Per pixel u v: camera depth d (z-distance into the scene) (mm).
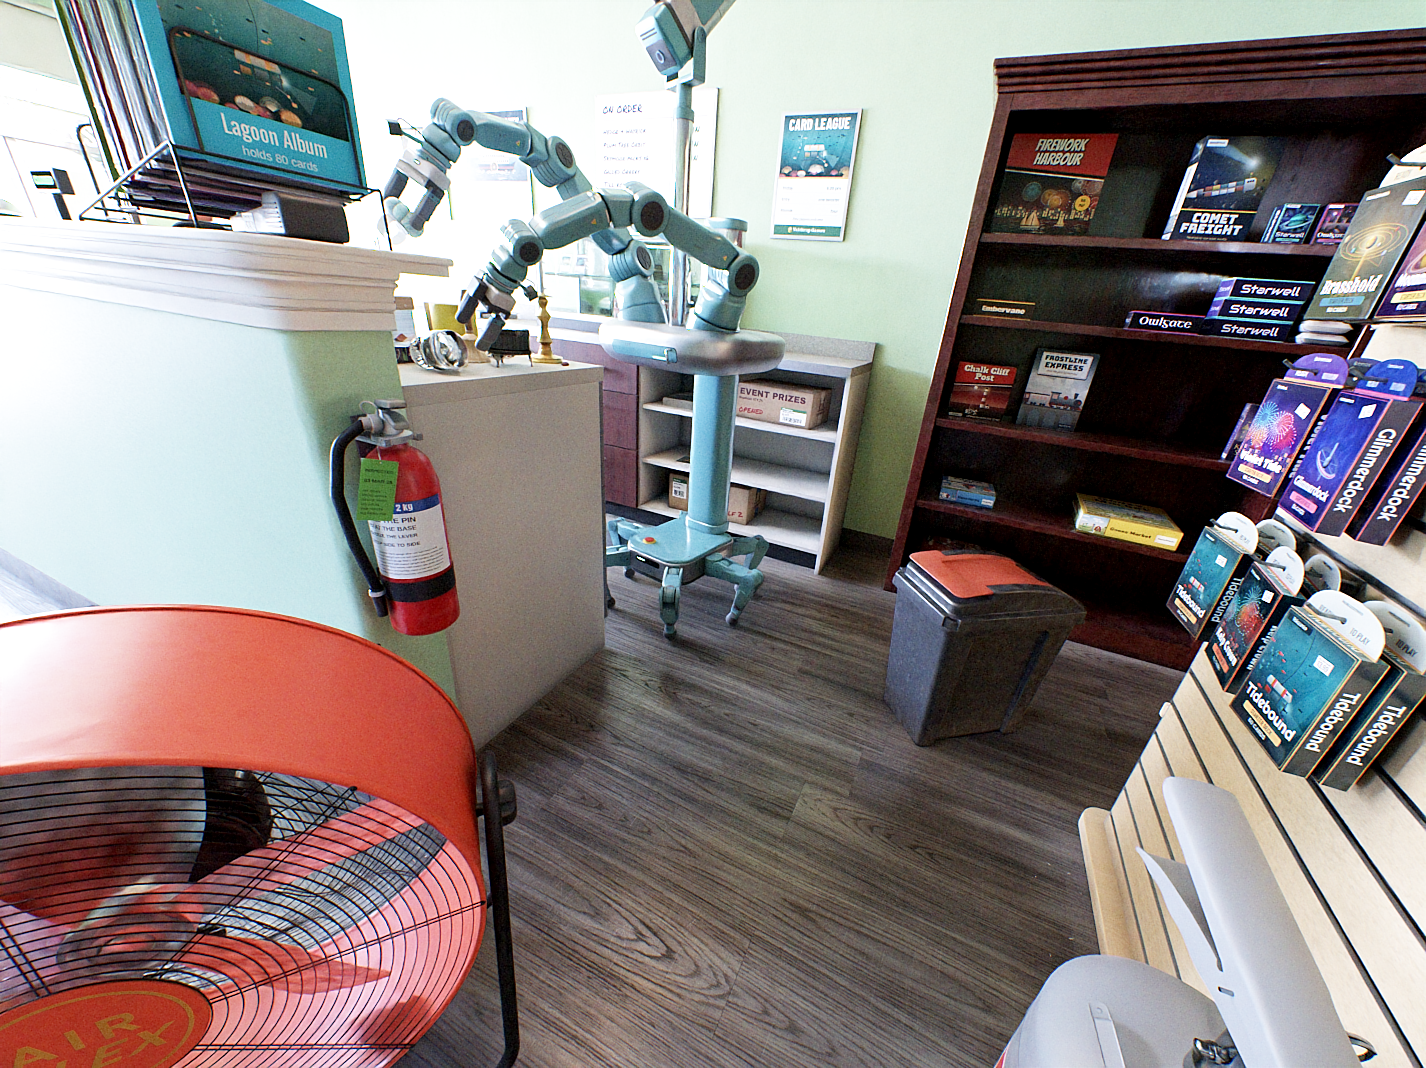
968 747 1456
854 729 1482
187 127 665
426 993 689
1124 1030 381
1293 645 577
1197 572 824
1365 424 557
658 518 2643
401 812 641
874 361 2282
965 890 1087
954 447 2260
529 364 1290
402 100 2804
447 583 910
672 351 1437
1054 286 1927
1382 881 522
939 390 1888
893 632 1503
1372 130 1504
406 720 606
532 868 1053
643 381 2368
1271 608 631
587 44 2316
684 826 1165
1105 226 1812
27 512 1491
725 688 1593
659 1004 868
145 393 948
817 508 2614
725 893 1040
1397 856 500
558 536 1384
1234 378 1811
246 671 510
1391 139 1495
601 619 1673
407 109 2810
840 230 2149
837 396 2382
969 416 2003
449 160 1140
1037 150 1664
